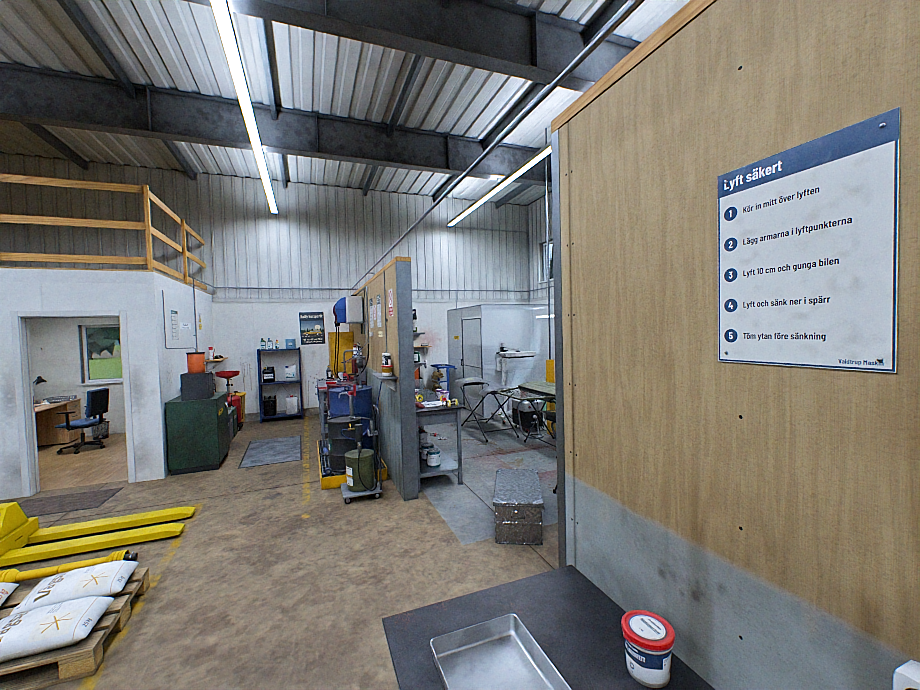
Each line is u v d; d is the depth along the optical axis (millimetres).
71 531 3574
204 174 7921
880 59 649
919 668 623
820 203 730
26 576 2912
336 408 5168
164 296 5328
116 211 7432
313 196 8658
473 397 8482
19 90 4740
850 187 689
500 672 1019
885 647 671
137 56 4582
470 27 3911
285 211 8465
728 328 897
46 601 2385
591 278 1324
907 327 632
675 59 1000
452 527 3611
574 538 1464
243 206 8180
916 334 623
